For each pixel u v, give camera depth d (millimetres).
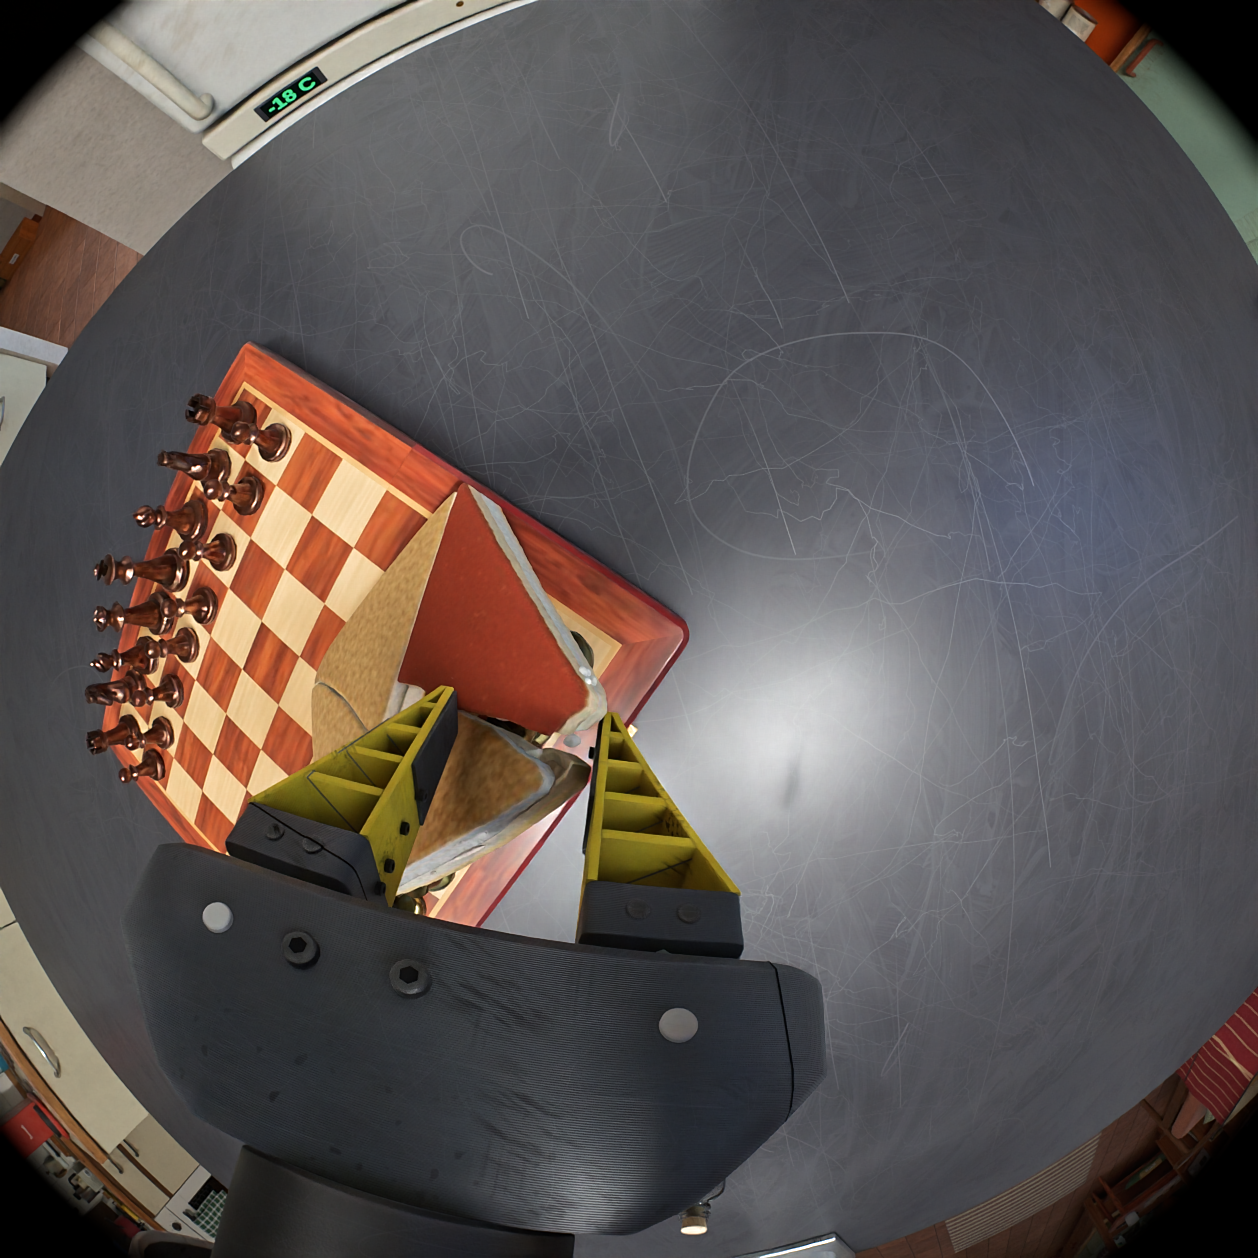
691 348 244
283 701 246
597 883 97
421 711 144
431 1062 54
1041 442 229
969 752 245
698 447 248
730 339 242
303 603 241
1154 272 201
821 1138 271
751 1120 54
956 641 242
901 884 253
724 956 90
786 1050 64
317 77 283
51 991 553
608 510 254
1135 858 236
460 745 162
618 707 230
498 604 164
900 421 237
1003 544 236
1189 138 282
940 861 250
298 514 238
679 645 226
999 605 239
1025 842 245
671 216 239
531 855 240
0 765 341
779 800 256
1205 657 222
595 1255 310
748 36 218
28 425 300
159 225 701
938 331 231
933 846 250
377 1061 52
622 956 76
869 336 235
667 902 95
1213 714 223
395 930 72
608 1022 65
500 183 245
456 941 73
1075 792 239
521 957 73
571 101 236
